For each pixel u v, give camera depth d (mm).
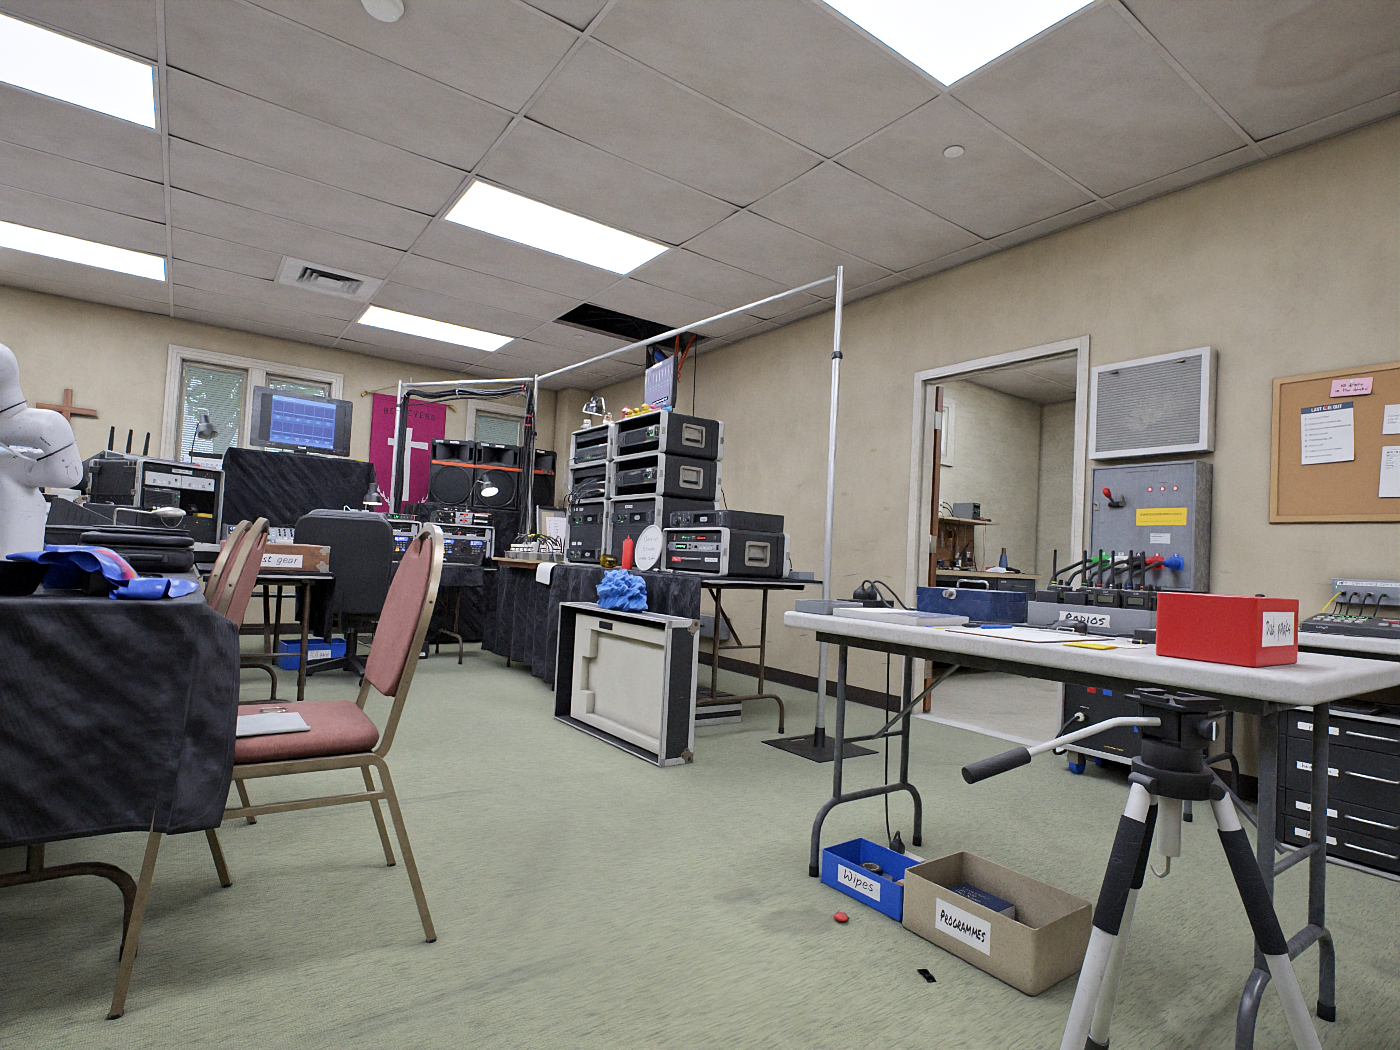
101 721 1317
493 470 6901
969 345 4204
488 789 2642
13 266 5121
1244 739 3017
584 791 2674
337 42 2650
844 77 2699
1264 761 1283
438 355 6912
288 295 5426
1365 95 2651
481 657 5844
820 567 5069
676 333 4637
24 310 5603
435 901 1788
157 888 1781
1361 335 2794
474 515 5640
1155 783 976
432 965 1514
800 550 5243
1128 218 3524
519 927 1685
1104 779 3197
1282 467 2960
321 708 1745
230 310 5861
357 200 3868
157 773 1351
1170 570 3134
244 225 4250
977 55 2551
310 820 2263
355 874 1911
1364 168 2817
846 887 1938
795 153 3217
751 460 5760
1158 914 1919
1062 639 1577
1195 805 2887
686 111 2949
